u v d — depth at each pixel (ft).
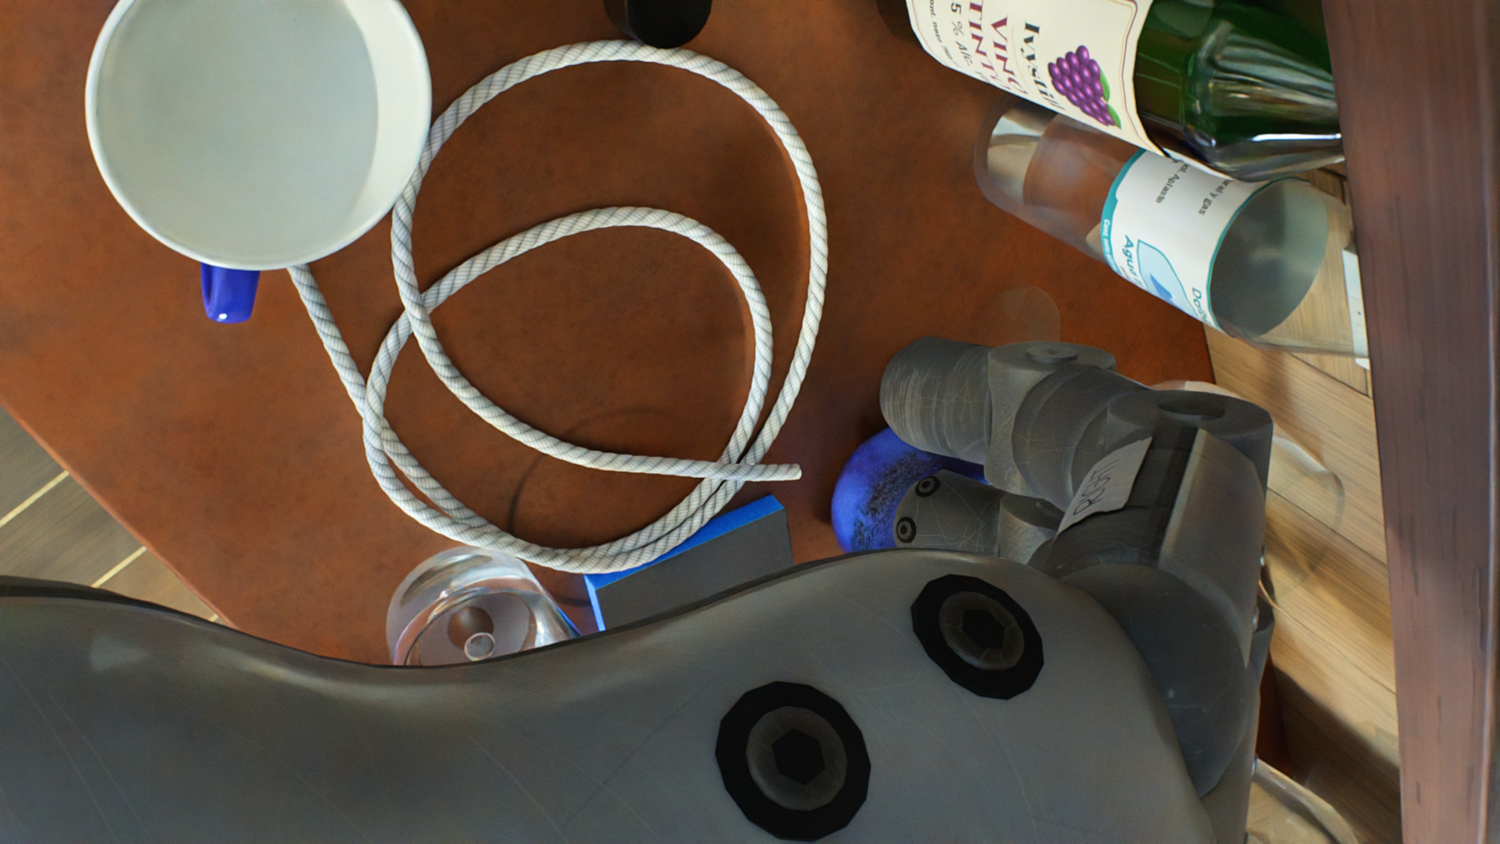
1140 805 0.246
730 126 1.686
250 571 1.654
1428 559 0.602
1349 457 2.145
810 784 0.208
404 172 1.250
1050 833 0.229
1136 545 0.307
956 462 1.902
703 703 0.214
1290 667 2.942
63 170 1.324
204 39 1.313
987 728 0.228
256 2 1.316
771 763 0.207
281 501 1.630
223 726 0.173
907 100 1.796
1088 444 0.436
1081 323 2.166
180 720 0.169
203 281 1.337
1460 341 0.482
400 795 0.182
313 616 1.730
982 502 0.555
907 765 0.218
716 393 1.877
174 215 1.208
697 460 1.917
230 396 1.534
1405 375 0.529
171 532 1.576
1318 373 2.071
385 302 1.575
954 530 0.554
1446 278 0.467
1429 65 0.407
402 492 1.666
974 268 1.997
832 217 1.829
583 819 0.193
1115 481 0.351
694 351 1.825
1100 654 0.253
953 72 1.810
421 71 1.210
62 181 1.328
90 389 1.446
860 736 0.217
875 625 0.235
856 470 1.988
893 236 1.895
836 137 1.770
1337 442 2.150
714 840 0.199
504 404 1.721
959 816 0.219
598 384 1.776
